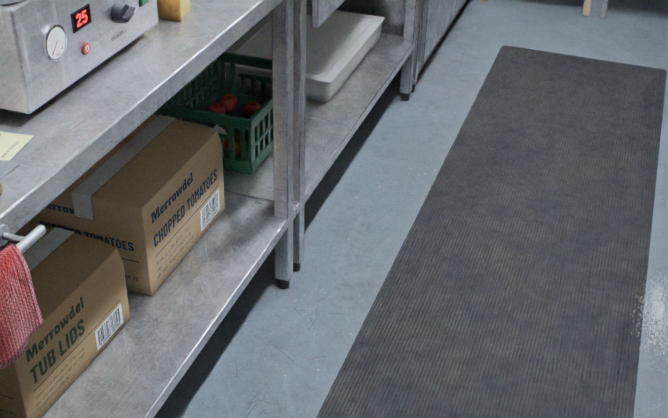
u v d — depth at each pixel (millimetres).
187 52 1602
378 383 2199
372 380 2207
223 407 2125
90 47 1471
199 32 1680
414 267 2597
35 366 1700
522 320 2411
